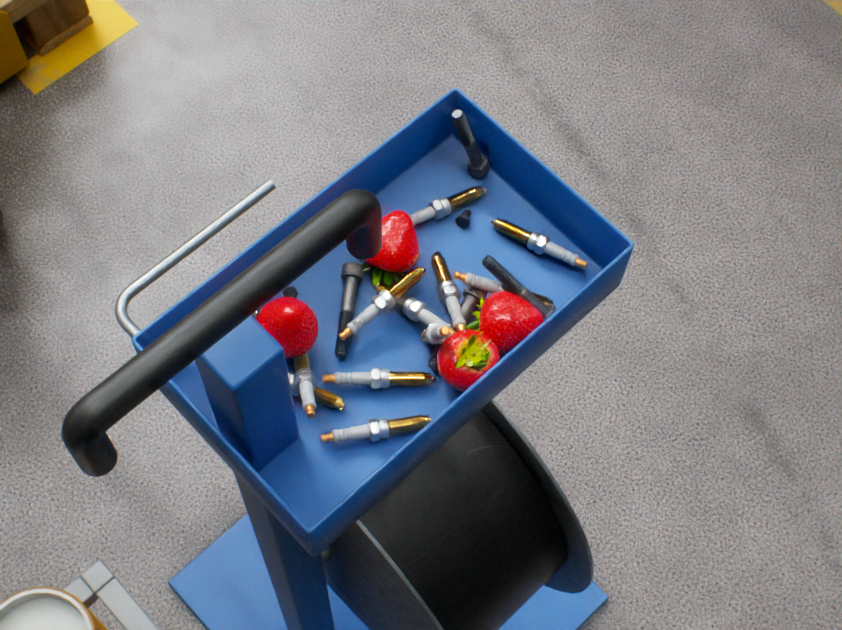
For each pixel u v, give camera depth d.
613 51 2.010
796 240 1.870
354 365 0.894
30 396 1.735
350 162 1.909
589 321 1.805
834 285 1.839
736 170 1.920
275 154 1.912
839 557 1.666
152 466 1.696
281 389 0.781
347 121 1.941
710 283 1.836
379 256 0.892
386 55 1.996
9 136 1.915
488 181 0.962
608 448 1.723
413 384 0.883
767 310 1.819
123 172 1.892
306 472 0.860
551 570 1.200
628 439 1.729
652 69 1.997
